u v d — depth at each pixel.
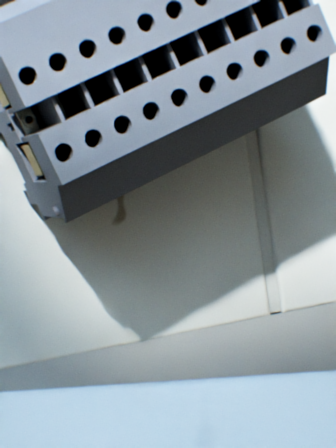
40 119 0.220
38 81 0.201
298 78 0.224
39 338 0.248
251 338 0.264
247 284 0.263
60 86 0.203
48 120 0.215
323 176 0.268
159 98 0.208
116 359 0.254
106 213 0.252
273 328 0.266
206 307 0.260
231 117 0.221
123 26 0.206
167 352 0.258
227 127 0.223
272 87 0.221
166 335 0.258
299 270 0.267
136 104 0.207
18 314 0.247
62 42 0.202
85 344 0.252
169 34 0.209
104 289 0.252
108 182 0.215
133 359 0.255
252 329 0.264
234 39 0.227
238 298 0.263
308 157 0.267
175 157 0.221
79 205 0.215
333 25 0.268
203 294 0.260
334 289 0.270
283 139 0.265
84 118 0.204
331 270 0.270
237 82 0.213
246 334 0.264
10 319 0.246
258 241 0.264
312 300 0.268
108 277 0.253
